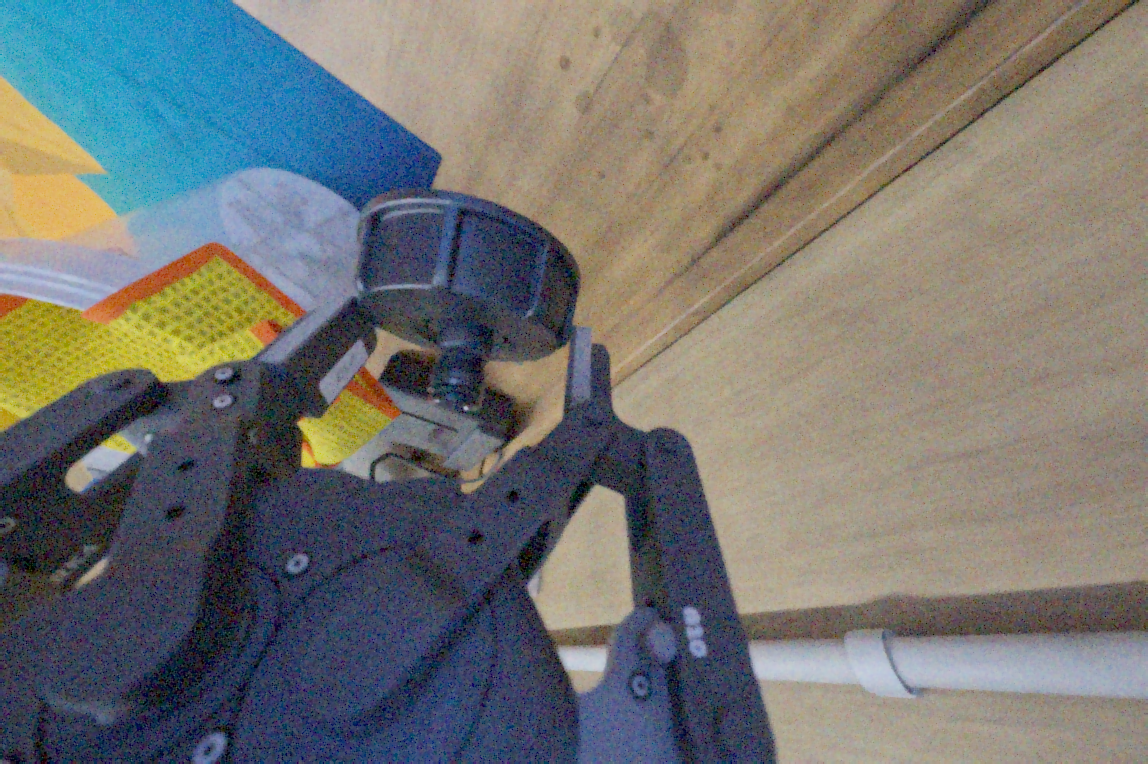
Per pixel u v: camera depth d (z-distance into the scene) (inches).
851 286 9.10
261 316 7.53
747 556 8.42
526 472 2.53
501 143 10.49
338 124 10.19
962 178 8.01
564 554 14.35
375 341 4.86
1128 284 5.45
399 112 9.95
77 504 2.53
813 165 10.36
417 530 2.35
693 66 9.04
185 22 8.62
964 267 7.28
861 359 8.17
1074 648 4.13
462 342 4.07
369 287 3.50
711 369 11.94
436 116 10.01
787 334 10.07
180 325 6.51
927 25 8.36
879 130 8.98
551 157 10.74
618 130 10.16
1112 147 6.23
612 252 13.17
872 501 6.91
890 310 8.09
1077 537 4.90
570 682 1.98
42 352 8.26
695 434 11.32
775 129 10.05
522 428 20.86
